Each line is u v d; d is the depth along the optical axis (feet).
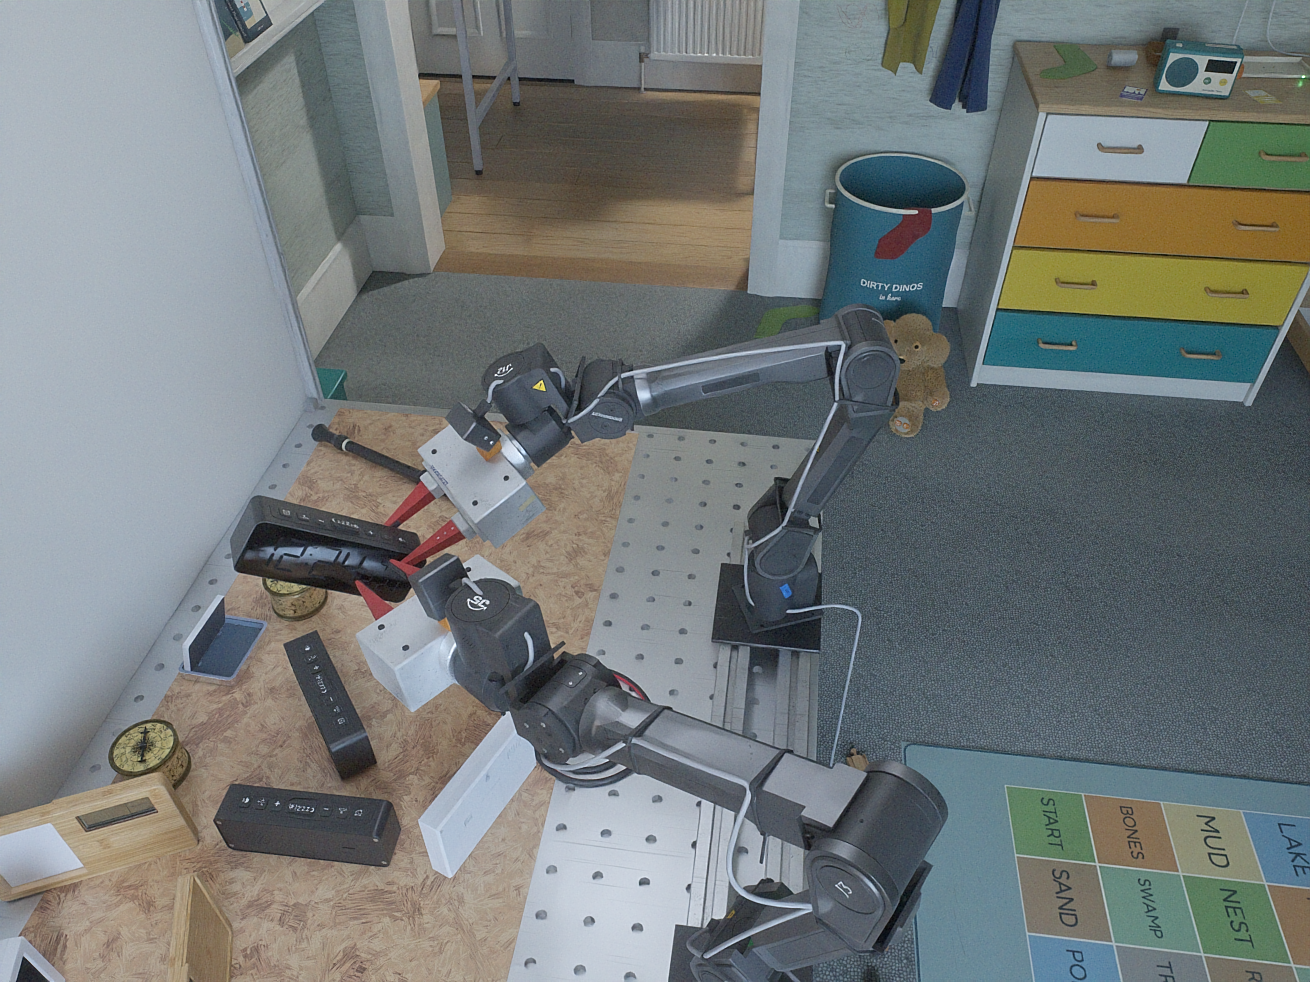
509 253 11.900
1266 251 8.628
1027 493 8.758
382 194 11.027
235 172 4.716
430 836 3.445
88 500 3.897
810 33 9.365
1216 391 9.677
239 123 4.600
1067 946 5.853
